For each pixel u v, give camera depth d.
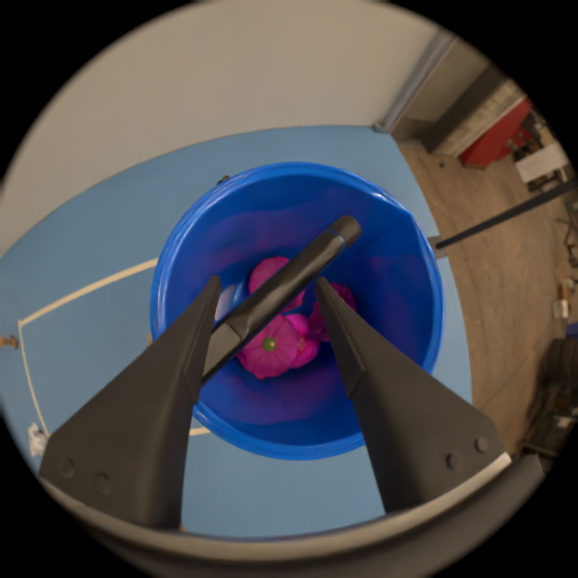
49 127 0.158
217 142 0.456
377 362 0.062
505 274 1.417
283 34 0.203
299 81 0.334
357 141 0.507
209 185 0.442
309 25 0.185
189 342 0.064
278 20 0.168
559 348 1.331
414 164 1.379
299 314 0.429
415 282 0.212
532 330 1.439
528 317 1.439
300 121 0.471
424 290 0.200
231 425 0.156
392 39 0.205
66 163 0.276
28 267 0.347
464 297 1.304
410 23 0.147
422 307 0.204
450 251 1.326
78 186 0.367
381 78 0.330
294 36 0.211
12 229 0.286
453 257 1.324
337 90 0.373
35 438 0.249
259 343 0.318
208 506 0.359
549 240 1.745
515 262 1.469
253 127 0.457
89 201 0.398
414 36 0.181
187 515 0.345
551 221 1.868
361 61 0.280
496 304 1.358
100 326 0.378
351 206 0.220
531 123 0.771
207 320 0.082
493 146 1.197
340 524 0.389
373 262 0.273
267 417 0.202
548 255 1.679
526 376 1.374
